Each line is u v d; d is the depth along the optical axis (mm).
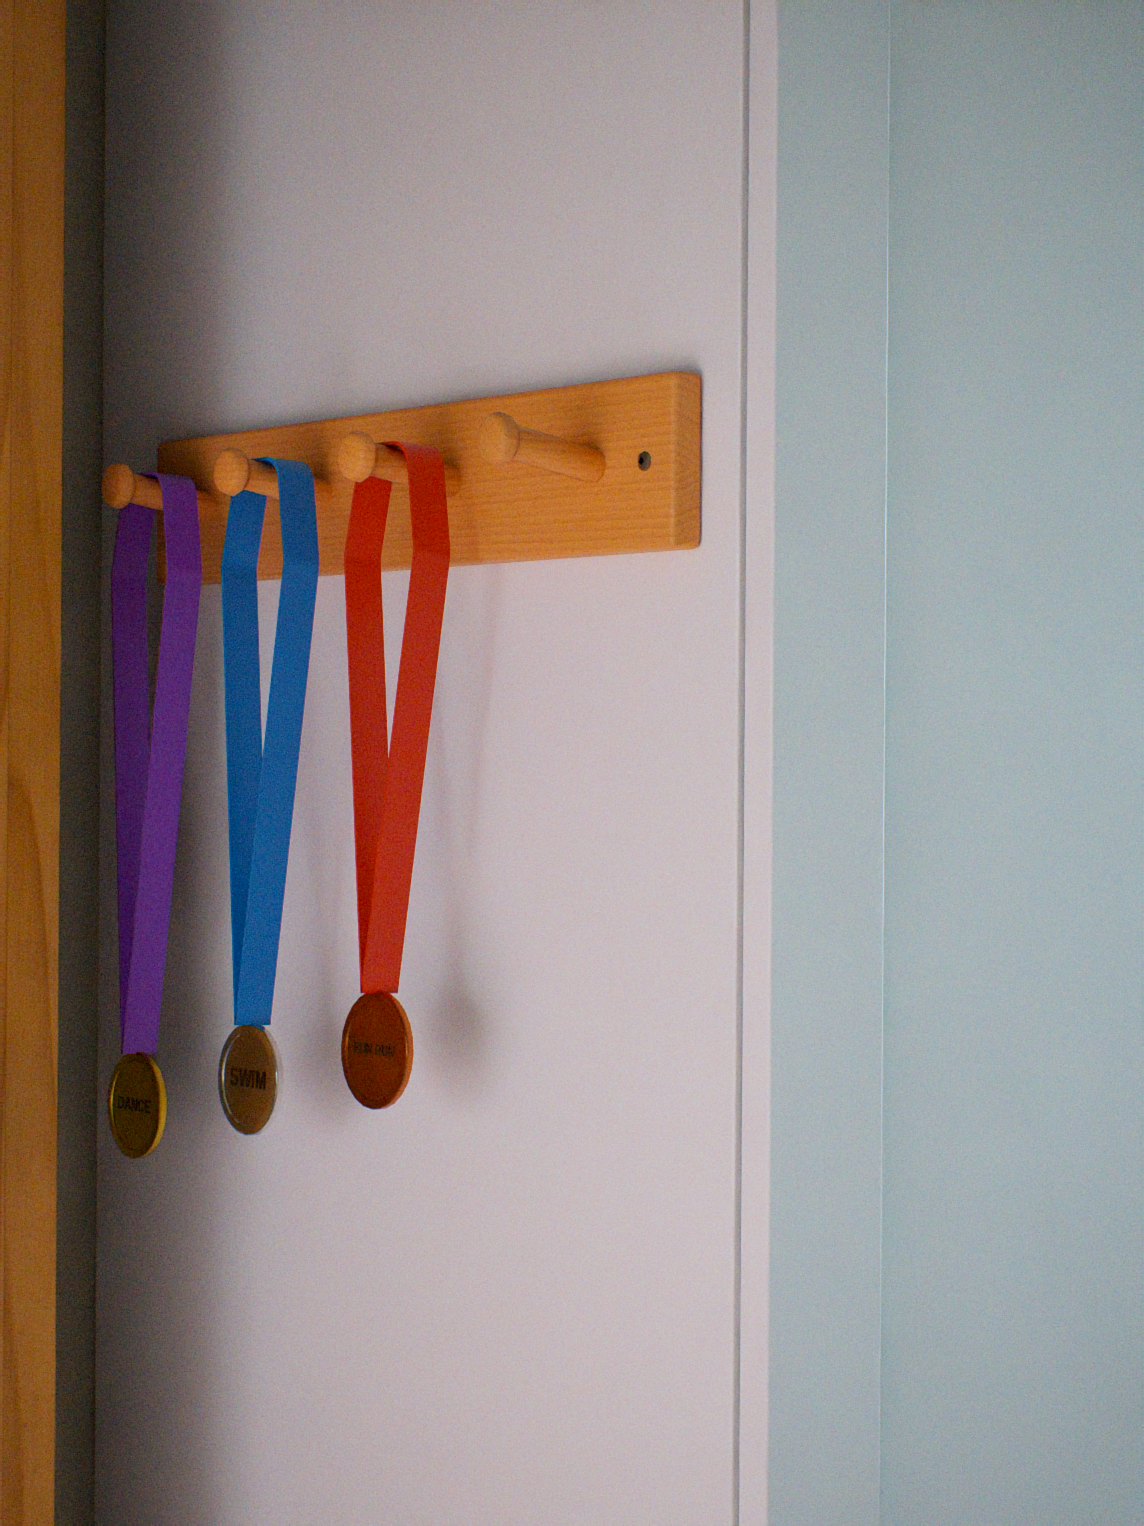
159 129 1672
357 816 1426
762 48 1310
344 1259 1533
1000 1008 1389
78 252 1729
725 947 1321
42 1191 1518
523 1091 1425
